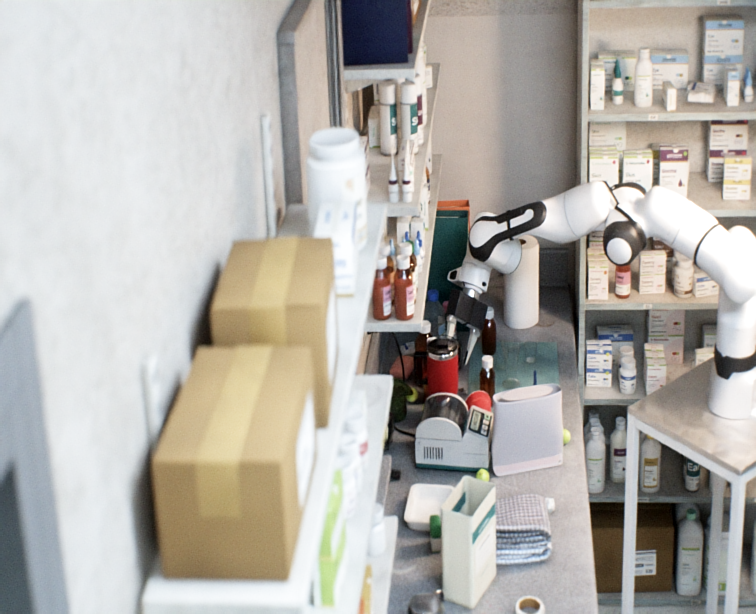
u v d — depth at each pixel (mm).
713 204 3963
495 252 3676
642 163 3946
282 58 2347
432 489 3339
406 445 3569
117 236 1388
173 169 1619
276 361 1583
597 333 4340
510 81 4183
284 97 2369
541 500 3185
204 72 1784
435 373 3573
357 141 2141
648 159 3940
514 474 3423
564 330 4088
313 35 2767
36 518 1114
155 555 1531
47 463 1142
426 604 2919
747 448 3434
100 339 1329
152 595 1432
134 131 1451
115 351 1380
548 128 4218
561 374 3855
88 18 1291
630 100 3967
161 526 1431
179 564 1444
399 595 3023
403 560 3135
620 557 4356
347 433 2168
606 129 4095
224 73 1908
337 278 2029
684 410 3613
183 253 1669
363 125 3696
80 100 1267
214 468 1402
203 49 1778
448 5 4127
